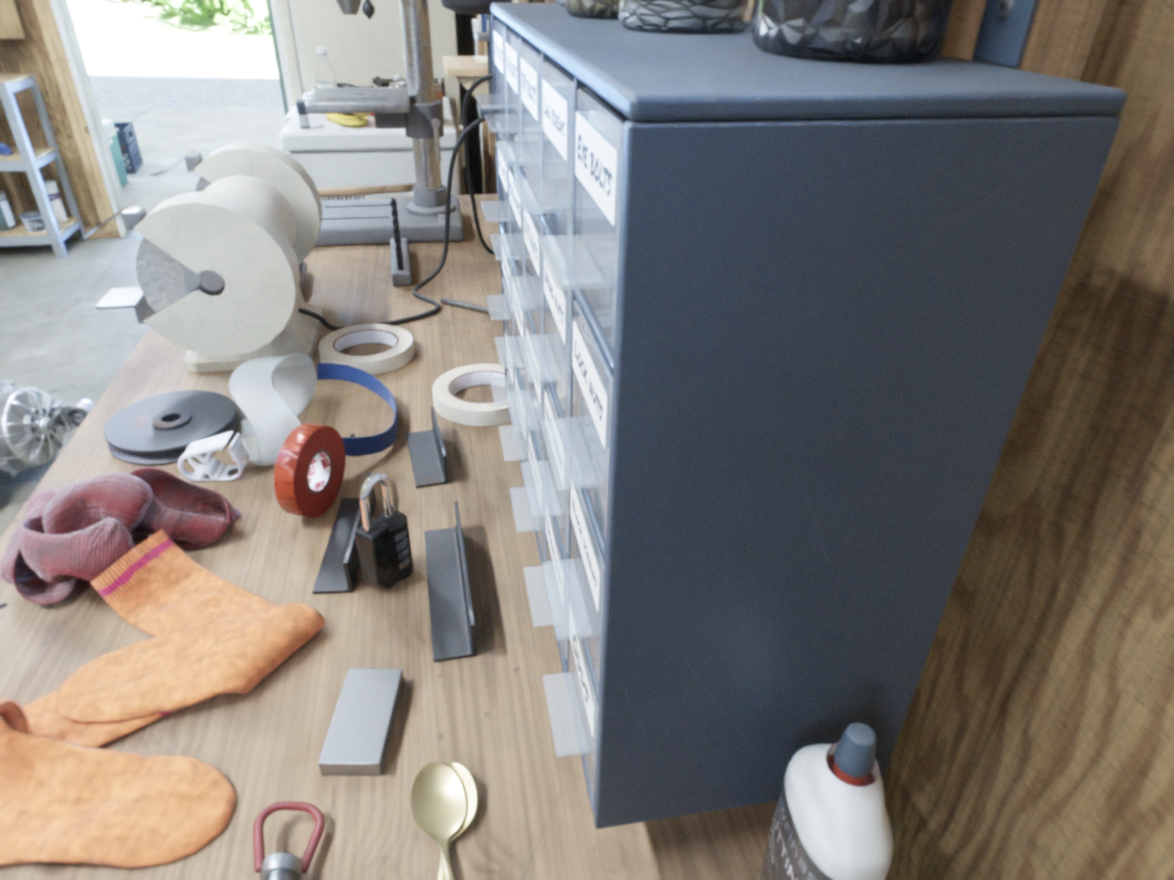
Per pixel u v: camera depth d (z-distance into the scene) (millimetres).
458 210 1451
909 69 286
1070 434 405
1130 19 352
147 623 586
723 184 241
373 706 518
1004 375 300
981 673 491
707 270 255
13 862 433
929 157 248
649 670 353
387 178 2487
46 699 525
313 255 1322
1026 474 439
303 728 517
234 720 522
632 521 305
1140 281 357
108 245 4056
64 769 469
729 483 304
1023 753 459
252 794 476
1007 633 464
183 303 838
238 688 526
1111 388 378
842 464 309
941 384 297
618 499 298
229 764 493
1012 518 453
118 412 828
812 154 241
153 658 547
